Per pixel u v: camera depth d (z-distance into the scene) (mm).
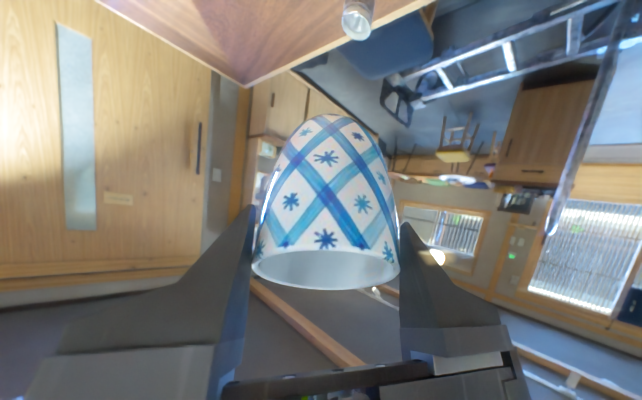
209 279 71
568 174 810
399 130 2935
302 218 85
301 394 75
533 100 1575
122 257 1611
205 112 1770
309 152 101
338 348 1492
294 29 402
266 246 87
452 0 1147
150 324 60
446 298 96
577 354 2321
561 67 1421
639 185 2541
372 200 97
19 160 1191
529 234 3142
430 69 1320
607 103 1655
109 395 51
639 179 2540
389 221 103
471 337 88
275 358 1377
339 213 87
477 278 3584
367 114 2659
